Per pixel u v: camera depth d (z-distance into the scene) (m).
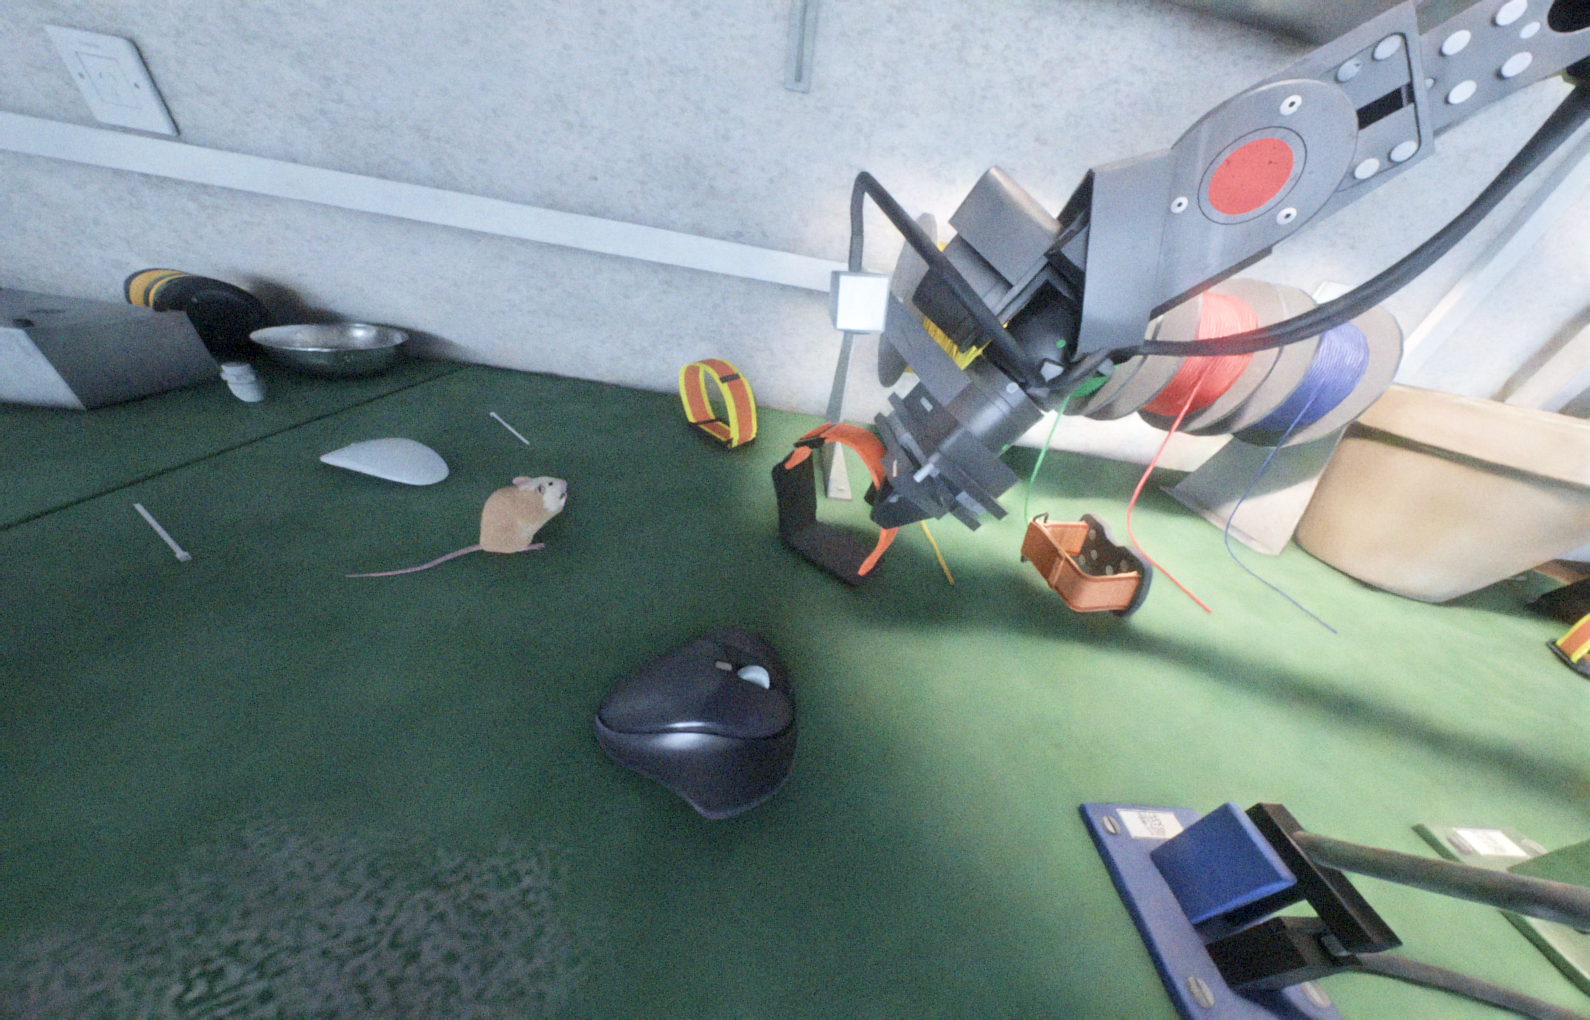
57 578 0.247
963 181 0.562
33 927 0.140
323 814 0.177
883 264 0.614
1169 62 0.501
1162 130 0.535
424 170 0.549
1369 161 0.151
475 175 0.552
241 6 0.467
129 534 0.283
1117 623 0.368
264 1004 0.135
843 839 0.199
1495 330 0.673
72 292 0.621
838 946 0.168
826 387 0.713
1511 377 0.716
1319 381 0.435
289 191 0.545
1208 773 0.258
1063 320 0.218
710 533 0.387
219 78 0.499
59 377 0.378
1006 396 0.236
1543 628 0.483
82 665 0.210
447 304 0.636
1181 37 0.490
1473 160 0.554
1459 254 0.614
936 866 0.196
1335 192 0.158
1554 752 0.319
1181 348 0.198
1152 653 0.343
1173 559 0.483
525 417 0.533
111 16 0.470
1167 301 0.184
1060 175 0.559
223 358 0.541
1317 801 0.254
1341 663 0.370
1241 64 0.503
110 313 0.418
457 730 0.212
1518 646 0.441
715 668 0.222
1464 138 0.542
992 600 0.368
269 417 0.437
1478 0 0.394
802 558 0.377
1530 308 0.655
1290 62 0.502
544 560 0.324
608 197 0.567
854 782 0.221
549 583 0.305
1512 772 0.296
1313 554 0.546
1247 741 0.283
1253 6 0.454
